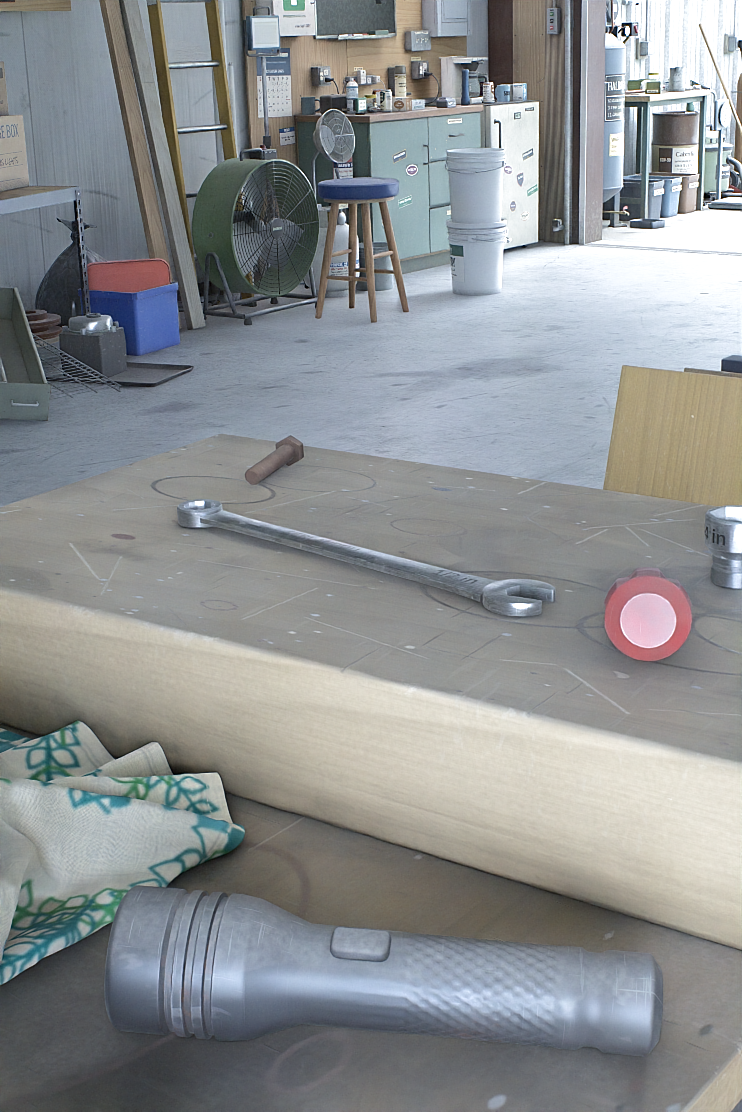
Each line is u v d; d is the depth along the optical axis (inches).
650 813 20.90
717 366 253.41
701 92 447.57
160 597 26.59
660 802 20.76
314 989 18.52
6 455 211.90
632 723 21.27
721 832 20.36
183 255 295.90
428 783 22.94
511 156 379.22
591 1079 18.35
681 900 21.00
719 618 24.91
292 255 318.32
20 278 297.80
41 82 293.60
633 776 20.89
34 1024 19.69
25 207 252.18
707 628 24.51
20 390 226.68
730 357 59.37
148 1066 18.82
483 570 27.43
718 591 26.09
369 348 276.03
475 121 366.80
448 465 200.67
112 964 18.49
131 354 275.72
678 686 22.41
